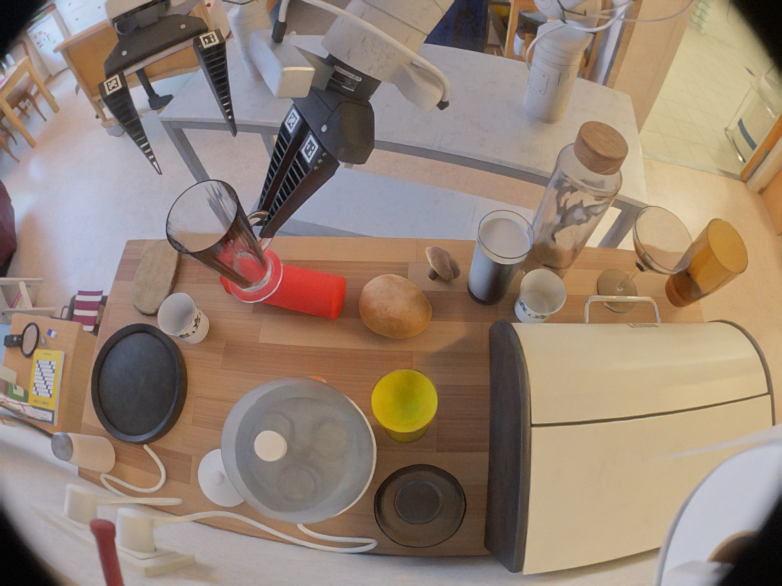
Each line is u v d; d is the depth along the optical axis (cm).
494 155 69.6
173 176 183.6
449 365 49.8
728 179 168.8
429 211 124.9
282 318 53.7
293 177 36.1
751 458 6.3
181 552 25.3
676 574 5.5
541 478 29.8
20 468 30.6
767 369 31.0
